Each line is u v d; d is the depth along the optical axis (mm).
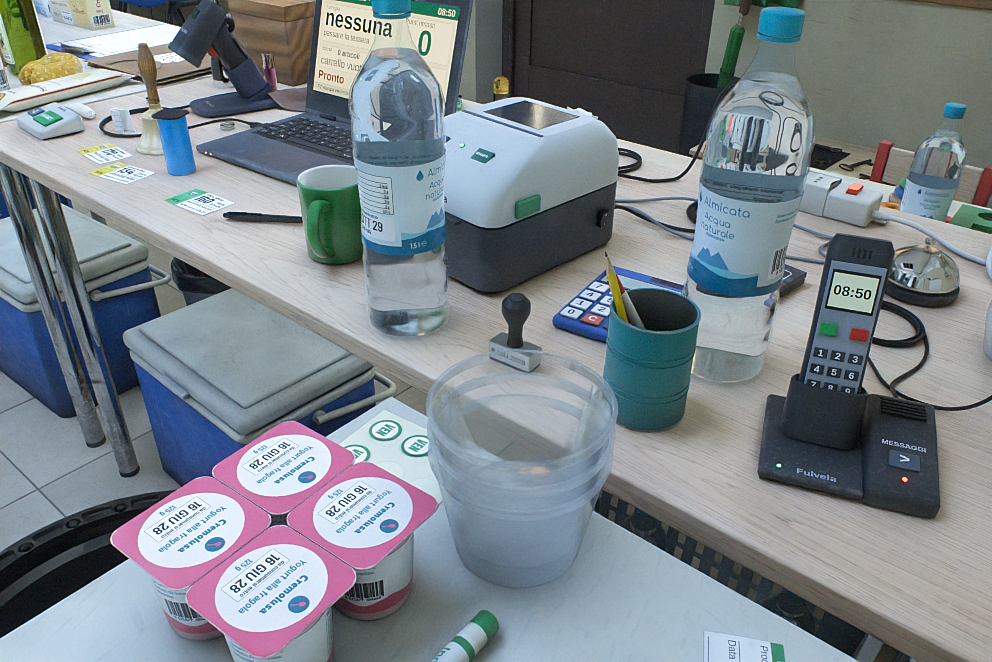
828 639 1236
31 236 1543
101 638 457
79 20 2030
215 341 1531
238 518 448
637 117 3366
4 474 1737
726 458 653
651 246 988
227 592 405
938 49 2379
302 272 922
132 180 1157
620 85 3358
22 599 1133
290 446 501
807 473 623
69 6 2031
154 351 1516
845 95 2600
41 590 1155
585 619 471
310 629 399
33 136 1320
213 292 1945
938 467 646
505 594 485
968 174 1928
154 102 1239
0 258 1819
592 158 897
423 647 453
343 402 1506
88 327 1538
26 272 1762
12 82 1598
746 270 675
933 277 853
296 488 469
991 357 775
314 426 1471
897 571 554
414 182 714
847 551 570
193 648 452
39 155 1244
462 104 1496
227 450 1428
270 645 378
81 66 1596
